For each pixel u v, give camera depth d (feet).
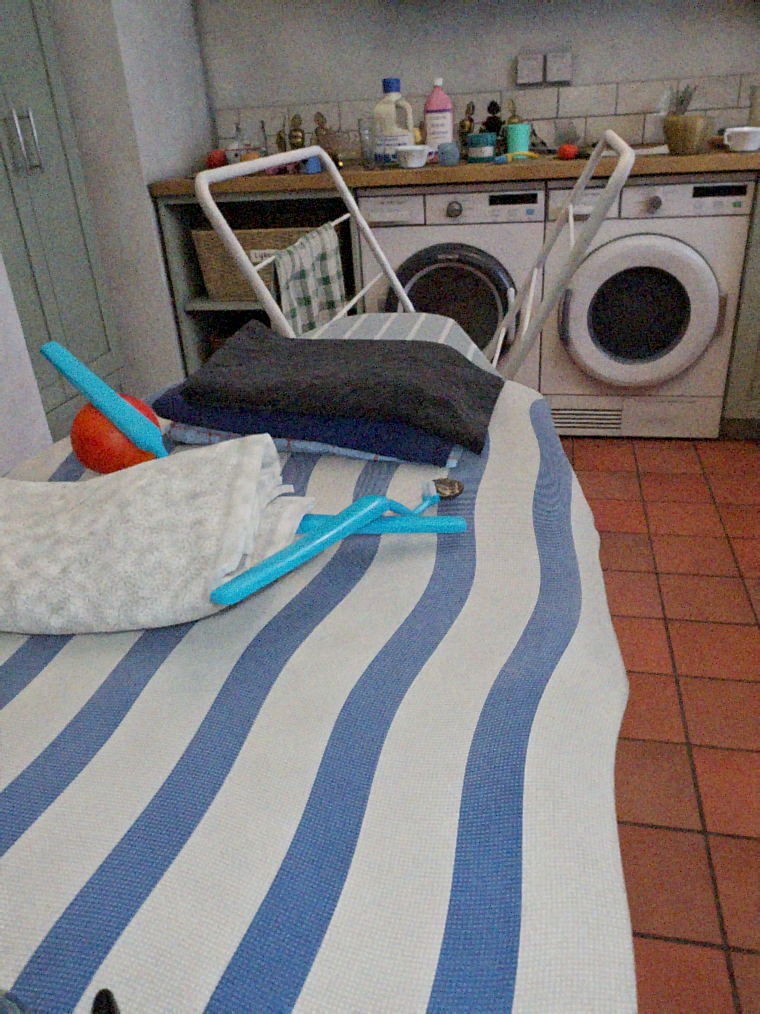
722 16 8.450
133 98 8.209
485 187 7.977
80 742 1.005
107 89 8.143
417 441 1.680
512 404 1.949
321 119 8.837
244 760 0.960
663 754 4.731
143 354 9.485
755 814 4.309
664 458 8.445
